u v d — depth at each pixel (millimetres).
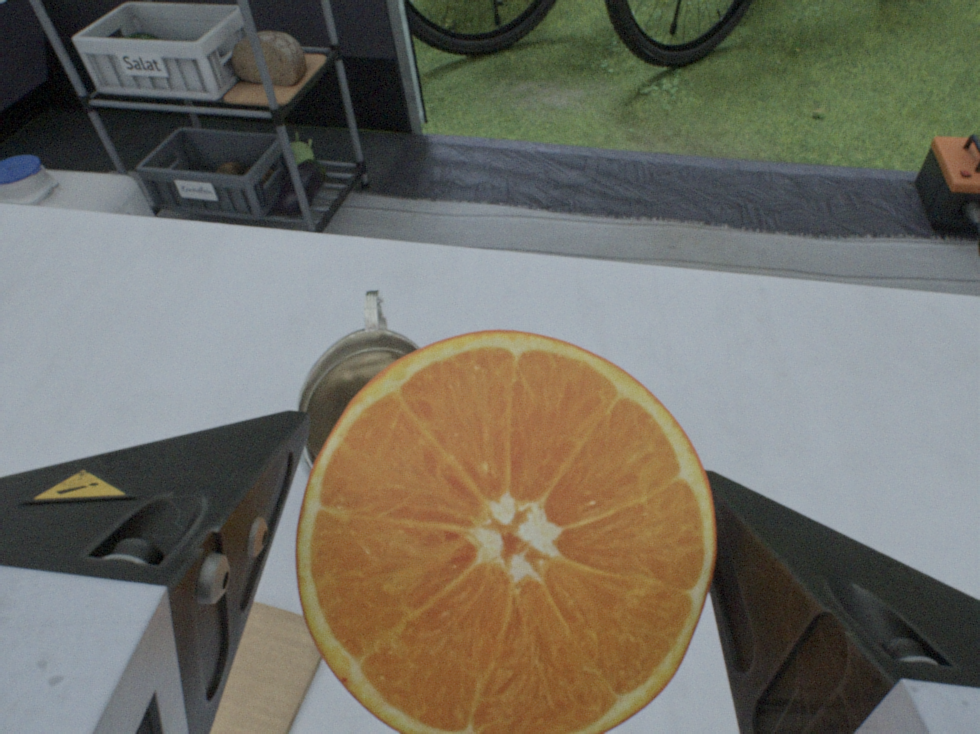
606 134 1949
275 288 472
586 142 1926
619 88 2130
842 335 408
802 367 393
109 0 1912
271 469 106
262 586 324
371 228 1713
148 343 443
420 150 1949
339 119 2049
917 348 398
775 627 98
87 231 534
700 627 298
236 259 497
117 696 59
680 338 415
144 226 533
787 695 94
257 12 1833
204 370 423
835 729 82
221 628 94
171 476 95
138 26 1541
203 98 1419
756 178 1748
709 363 400
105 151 2070
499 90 2173
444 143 1964
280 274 482
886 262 1503
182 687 78
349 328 440
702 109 2009
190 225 530
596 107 2058
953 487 335
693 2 2547
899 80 2050
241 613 101
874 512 329
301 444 128
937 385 378
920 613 91
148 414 402
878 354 396
